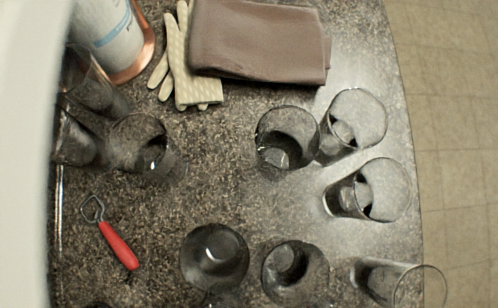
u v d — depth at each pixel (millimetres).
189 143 483
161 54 513
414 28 1564
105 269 443
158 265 446
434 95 1483
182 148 481
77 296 433
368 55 516
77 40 383
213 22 449
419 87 1490
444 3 1613
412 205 465
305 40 484
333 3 538
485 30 1585
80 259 445
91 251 448
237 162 477
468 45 1555
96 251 448
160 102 496
